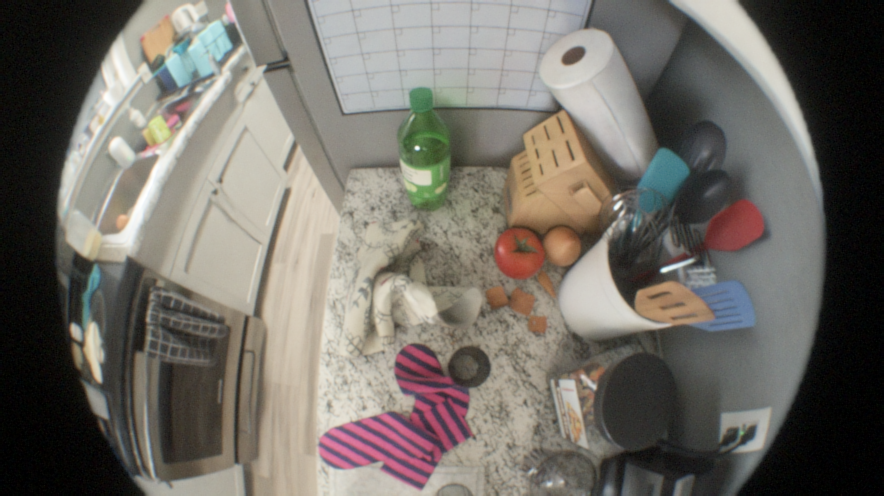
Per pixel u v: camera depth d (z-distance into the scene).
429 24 0.330
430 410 0.397
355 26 0.325
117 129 0.676
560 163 0.367
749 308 0.171
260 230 1.350
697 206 0.283
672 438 0.334
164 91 0.886
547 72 0.340
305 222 1.607
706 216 0.276
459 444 0.377
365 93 0.441
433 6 0.304
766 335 0.191
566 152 0.363
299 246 1.538
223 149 1.003
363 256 0.498
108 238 0.540
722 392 0.252
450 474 0.352
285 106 0.447
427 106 0.350
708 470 0.161
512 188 0.495
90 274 0.480
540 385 0.415
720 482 0.140
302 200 1.679
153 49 0.693
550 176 0.375
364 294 0.392
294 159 1.840
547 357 0.434
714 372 0.282
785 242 0.169
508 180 0.523
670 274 0.356
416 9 0.308
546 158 0.389
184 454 0.552
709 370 0.294
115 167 0.683
